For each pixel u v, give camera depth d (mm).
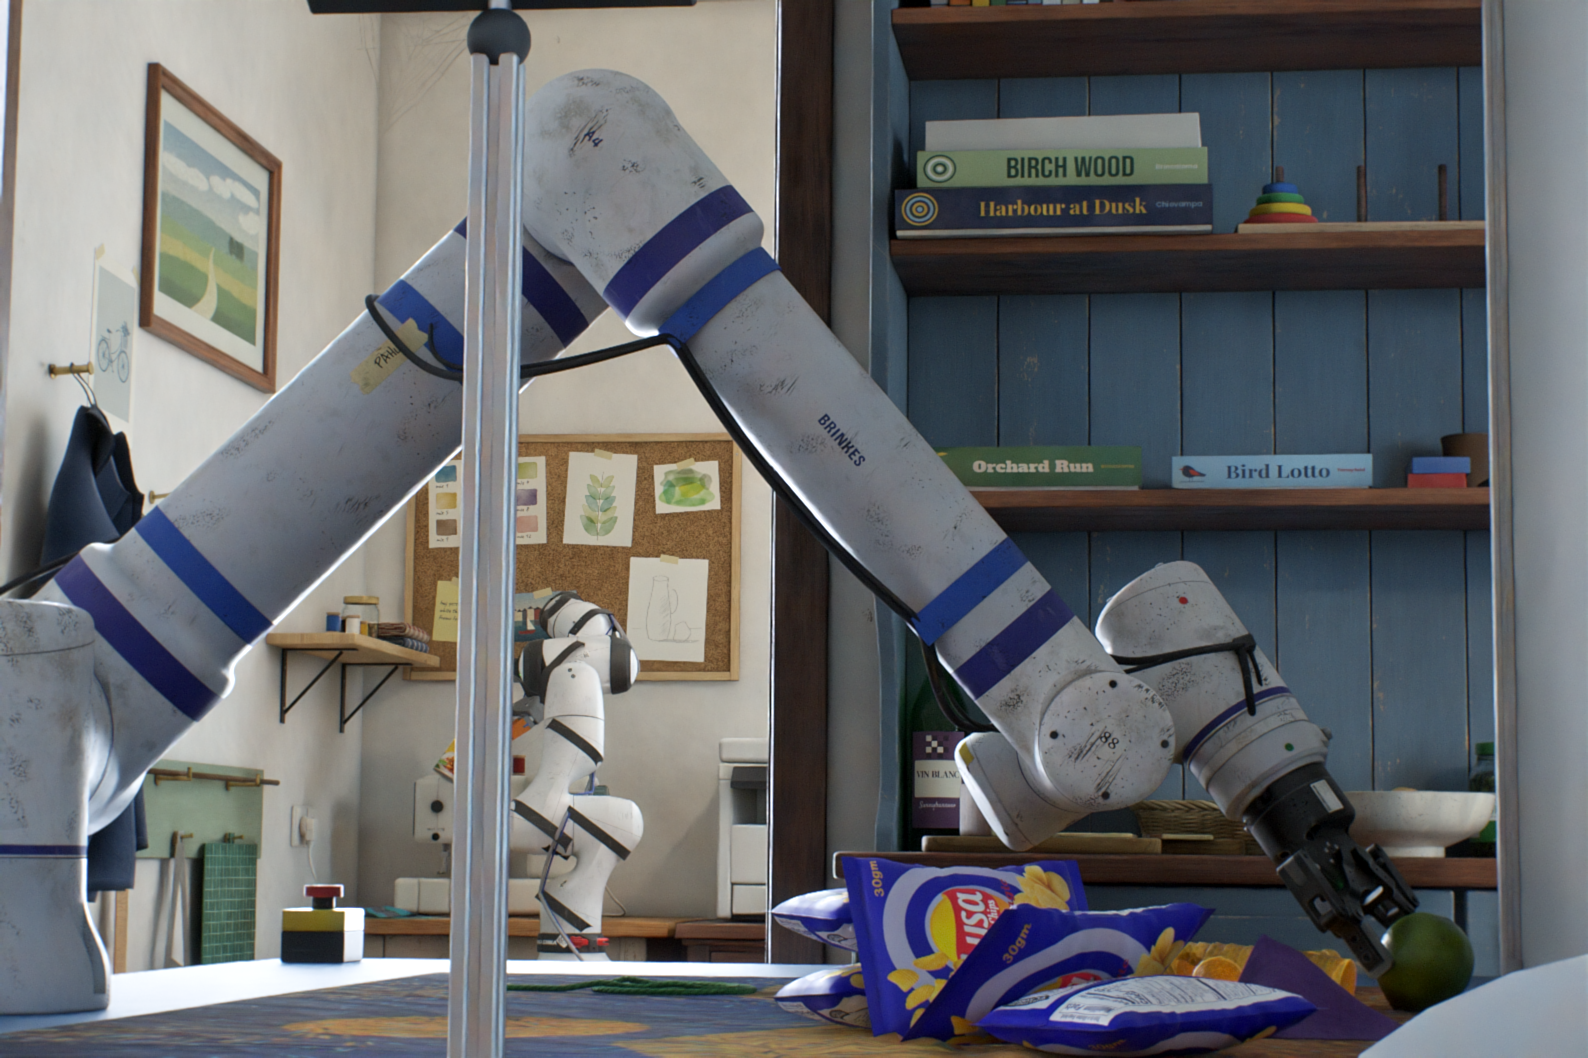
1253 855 3375
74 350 4592
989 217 3357
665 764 6144
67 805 2014
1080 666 2074
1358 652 3513
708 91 6306
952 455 3384
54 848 2000
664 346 6252
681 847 6119
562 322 2241
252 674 5486
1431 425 3535
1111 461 3363
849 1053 1614
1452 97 3578
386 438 2202
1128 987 1575
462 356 2209
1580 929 2476
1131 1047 1538
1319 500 3291
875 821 3577
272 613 2219
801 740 3584
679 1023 1900
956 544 2079
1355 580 3524
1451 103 3578
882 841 3403
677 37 6329
